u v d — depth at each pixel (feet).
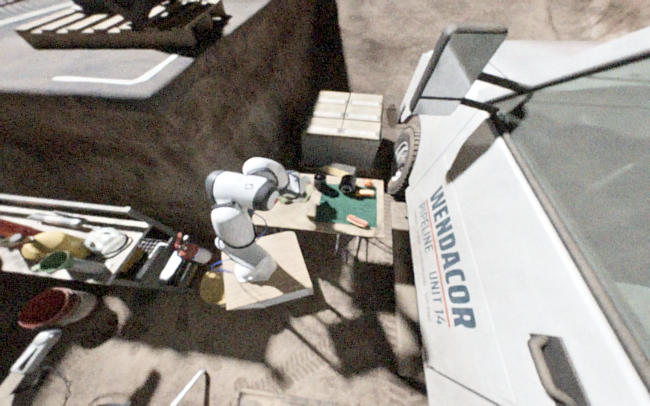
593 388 1.334
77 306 4.887
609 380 1.269
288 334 4.997
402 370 3.583
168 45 4.587
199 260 4.841
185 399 4.339
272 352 4.793
